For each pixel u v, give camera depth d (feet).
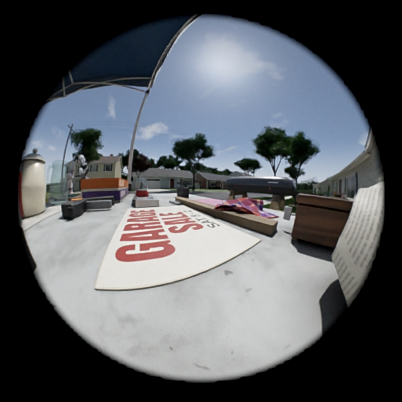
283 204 6.155
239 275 0.238
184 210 1.007
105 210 0.770
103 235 0.357
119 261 0.230
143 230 0.492
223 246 0.397
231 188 7.829
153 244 0.377
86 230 0.337
